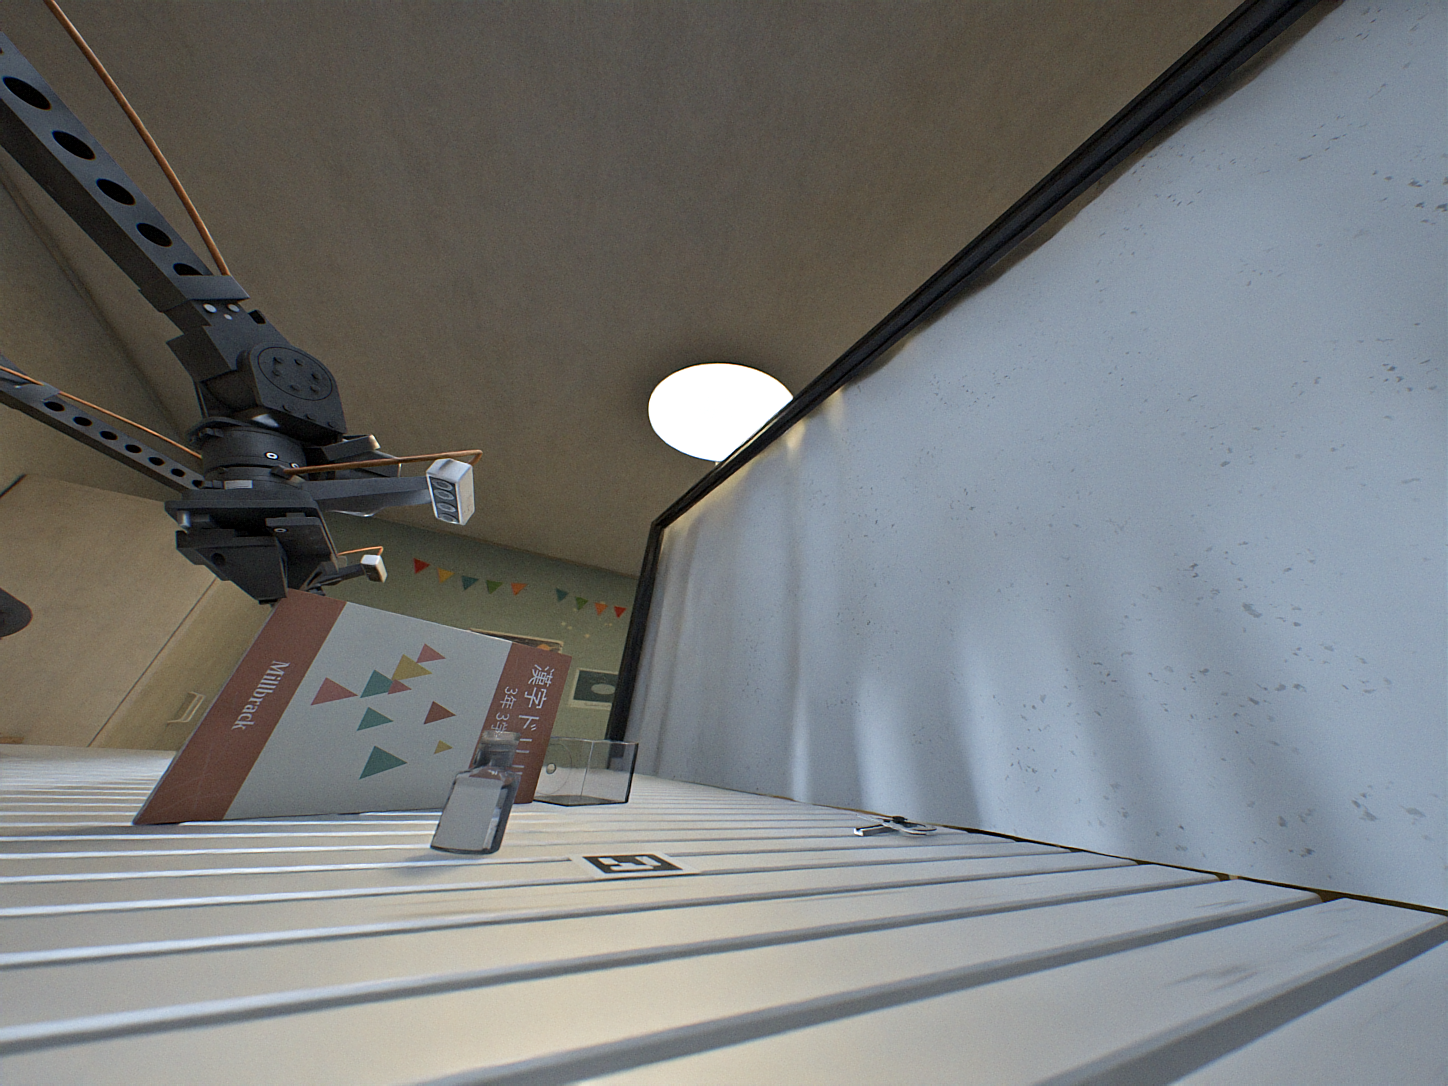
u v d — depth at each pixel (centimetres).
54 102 28.3
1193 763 34.9
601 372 158.6
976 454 61.6
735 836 34.0
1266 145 45.6
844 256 117.3
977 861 30.4
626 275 125.5
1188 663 37.3
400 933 14.6
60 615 138.7
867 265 119.1
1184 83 50.3
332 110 95.8
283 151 103.1
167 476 69.6
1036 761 43.5
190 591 155.2
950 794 49.8
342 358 159.6
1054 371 57.3
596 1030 9.8
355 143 100.9
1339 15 44.1
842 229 111.4
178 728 178.1
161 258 31.8
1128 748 38.1
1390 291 34.4
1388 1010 13.0
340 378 168.8
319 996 10.6
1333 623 31.9
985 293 71.9
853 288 125.1
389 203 112.0
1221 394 41.6
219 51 88.4
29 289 126.4
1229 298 43.1
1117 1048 10.4
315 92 93.2
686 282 126.3
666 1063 8.9
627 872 22.3
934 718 54.3
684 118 93.6
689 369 152.3
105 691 137.2
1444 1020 12.6
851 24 80.3
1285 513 35.6
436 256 123.6
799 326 137.1
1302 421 36.2
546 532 282.1
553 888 19.2
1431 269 33.5
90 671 137.3
